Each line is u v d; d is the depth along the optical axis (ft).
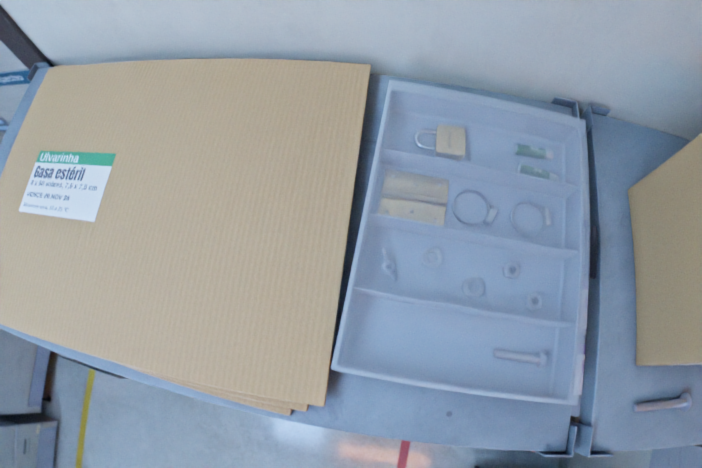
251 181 1.468
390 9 1.422
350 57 1.735
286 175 1.469
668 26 1.114
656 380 1.246
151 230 1.425
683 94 1.405
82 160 1.538
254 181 1.467
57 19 1.581
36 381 6.082
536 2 1.232
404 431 1.256
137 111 1.601
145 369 1.267
